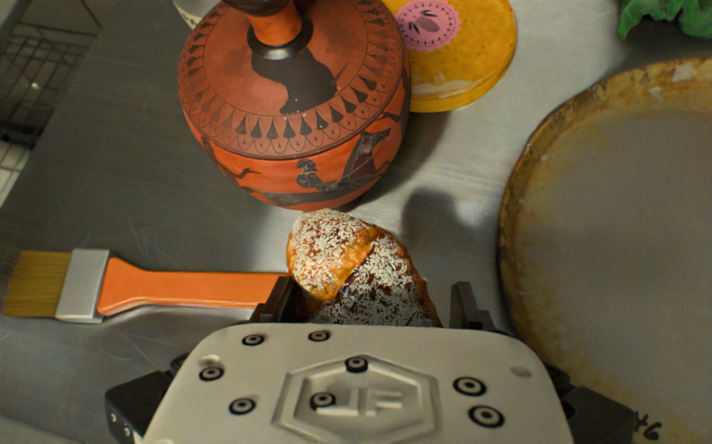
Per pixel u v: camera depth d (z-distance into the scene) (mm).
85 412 384
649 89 431
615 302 372
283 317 217
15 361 403
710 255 378
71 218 445
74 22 998
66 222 444
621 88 426
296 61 288
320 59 289
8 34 511
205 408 135
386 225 414
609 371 356
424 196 420
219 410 134
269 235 421
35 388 394
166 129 469
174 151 459
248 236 423
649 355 357
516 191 401
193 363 155
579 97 417
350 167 306
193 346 394
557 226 397
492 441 124
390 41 304
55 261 419
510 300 364
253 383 144
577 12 471
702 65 421
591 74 446
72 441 378
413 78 436
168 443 126
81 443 377
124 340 401
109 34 517
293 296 239
